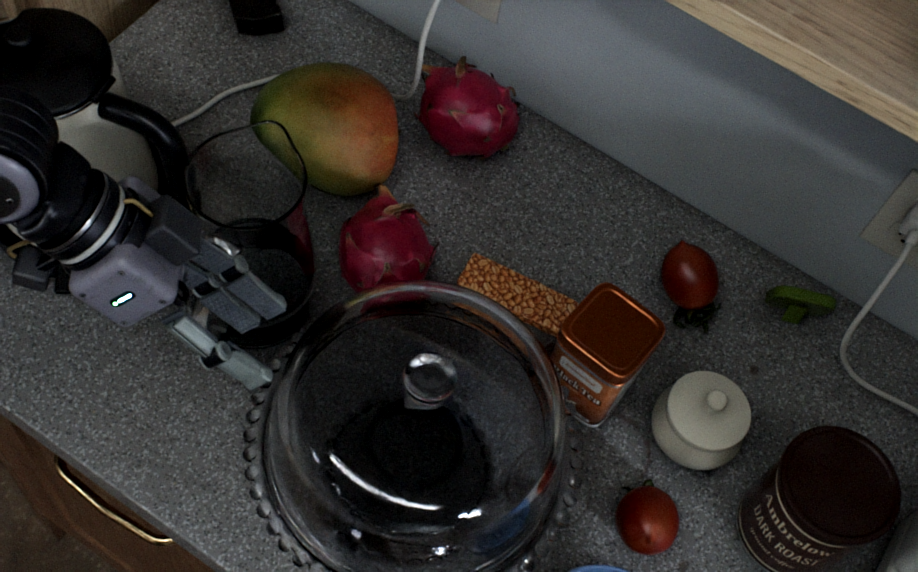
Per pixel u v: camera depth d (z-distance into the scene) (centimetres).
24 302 107.9
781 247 119.8
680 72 110.0
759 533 100.4
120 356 106.3
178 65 123.8
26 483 159.3
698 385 103.6
